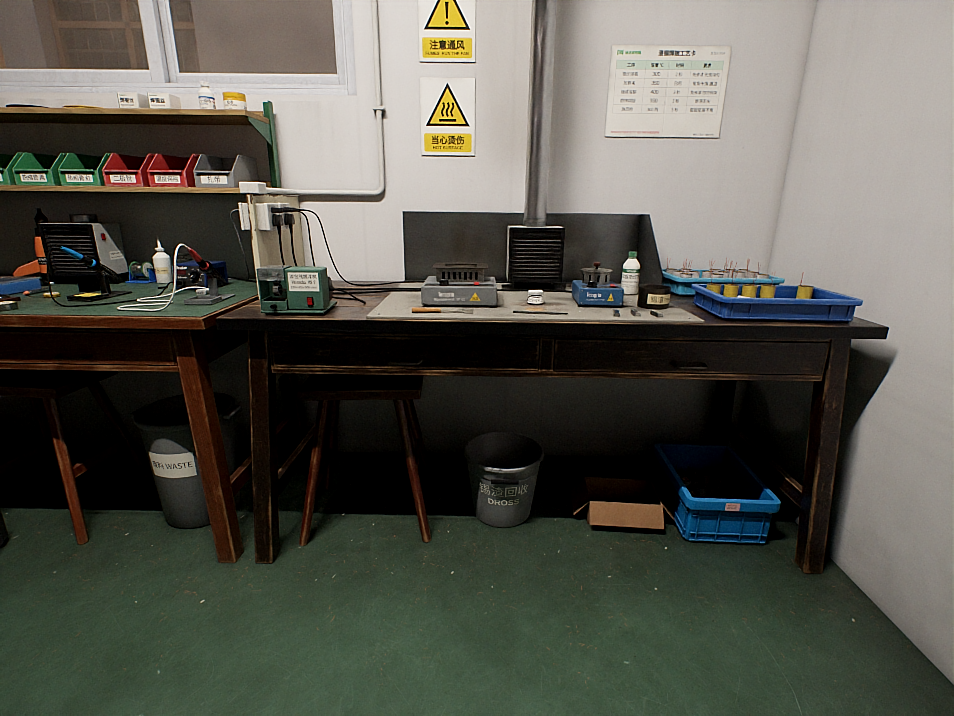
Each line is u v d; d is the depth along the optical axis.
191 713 1.077
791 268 1.801
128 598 1.386
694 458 1.952
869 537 1.420
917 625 1.260
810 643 1.268
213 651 1.226
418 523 1.725
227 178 1.641
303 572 1.491
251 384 1.389
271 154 1.817
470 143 1.824
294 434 2.100
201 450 1.438
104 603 1.368
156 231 1.937
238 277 1.986
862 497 1.449
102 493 1.880
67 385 1.548
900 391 1.322
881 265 1.391
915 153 1.286
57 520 1.719
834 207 1.583
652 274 1.704
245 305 1.463
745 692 1.138
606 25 1.711
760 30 1.709
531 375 1.382
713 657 1.225
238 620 1.318
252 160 1.779
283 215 1.661
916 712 1.097
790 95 1.767
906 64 1.318
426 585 1.446
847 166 1.528
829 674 1.184
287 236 1.786
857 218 1.484
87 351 1.378
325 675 1.167
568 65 1.749
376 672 1.176
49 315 1.318
